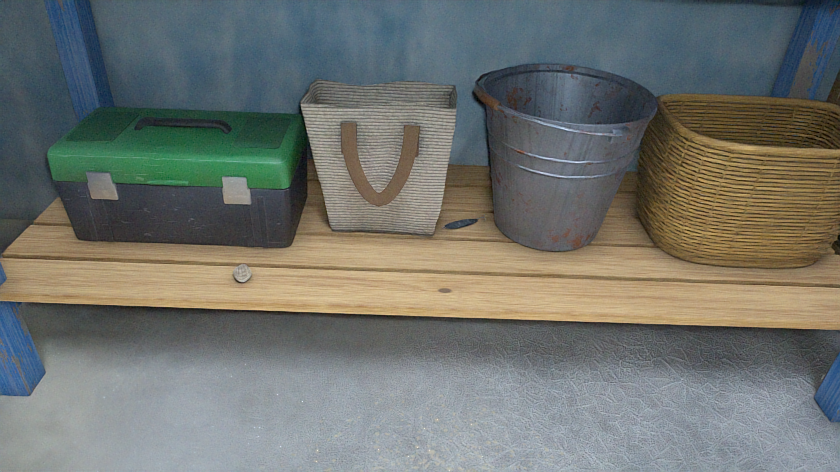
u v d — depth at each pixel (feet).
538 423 3.520
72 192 3.405
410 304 3.244
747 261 3.613
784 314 3.296
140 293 3.230
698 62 4.311
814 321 3.262
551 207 3.472
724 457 3.371
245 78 4.396
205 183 3.366
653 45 4.248
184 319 4.133
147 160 3.298
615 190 3.566
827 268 3.676
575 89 3.910
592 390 3.747
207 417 3.461
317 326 4.129
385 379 3.756
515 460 3.305
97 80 4.152
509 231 3.757
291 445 3.328
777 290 3.473
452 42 4.247
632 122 3.142
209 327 4.078
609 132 3.113
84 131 3.469
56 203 3.944
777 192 3.306
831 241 3.584
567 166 3.269
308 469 3.208
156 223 3.525
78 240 3.610
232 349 3.917
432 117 3.325
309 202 4.079
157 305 3.224
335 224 3.746
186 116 3.716
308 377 3.744
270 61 4.327
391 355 3.930
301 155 3.753
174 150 3.327
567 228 3.572
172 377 3.699
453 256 3.626
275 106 4.511
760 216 3.395
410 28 4.196
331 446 3.333
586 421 3.545
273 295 3.260
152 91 4.453
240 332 4.050
